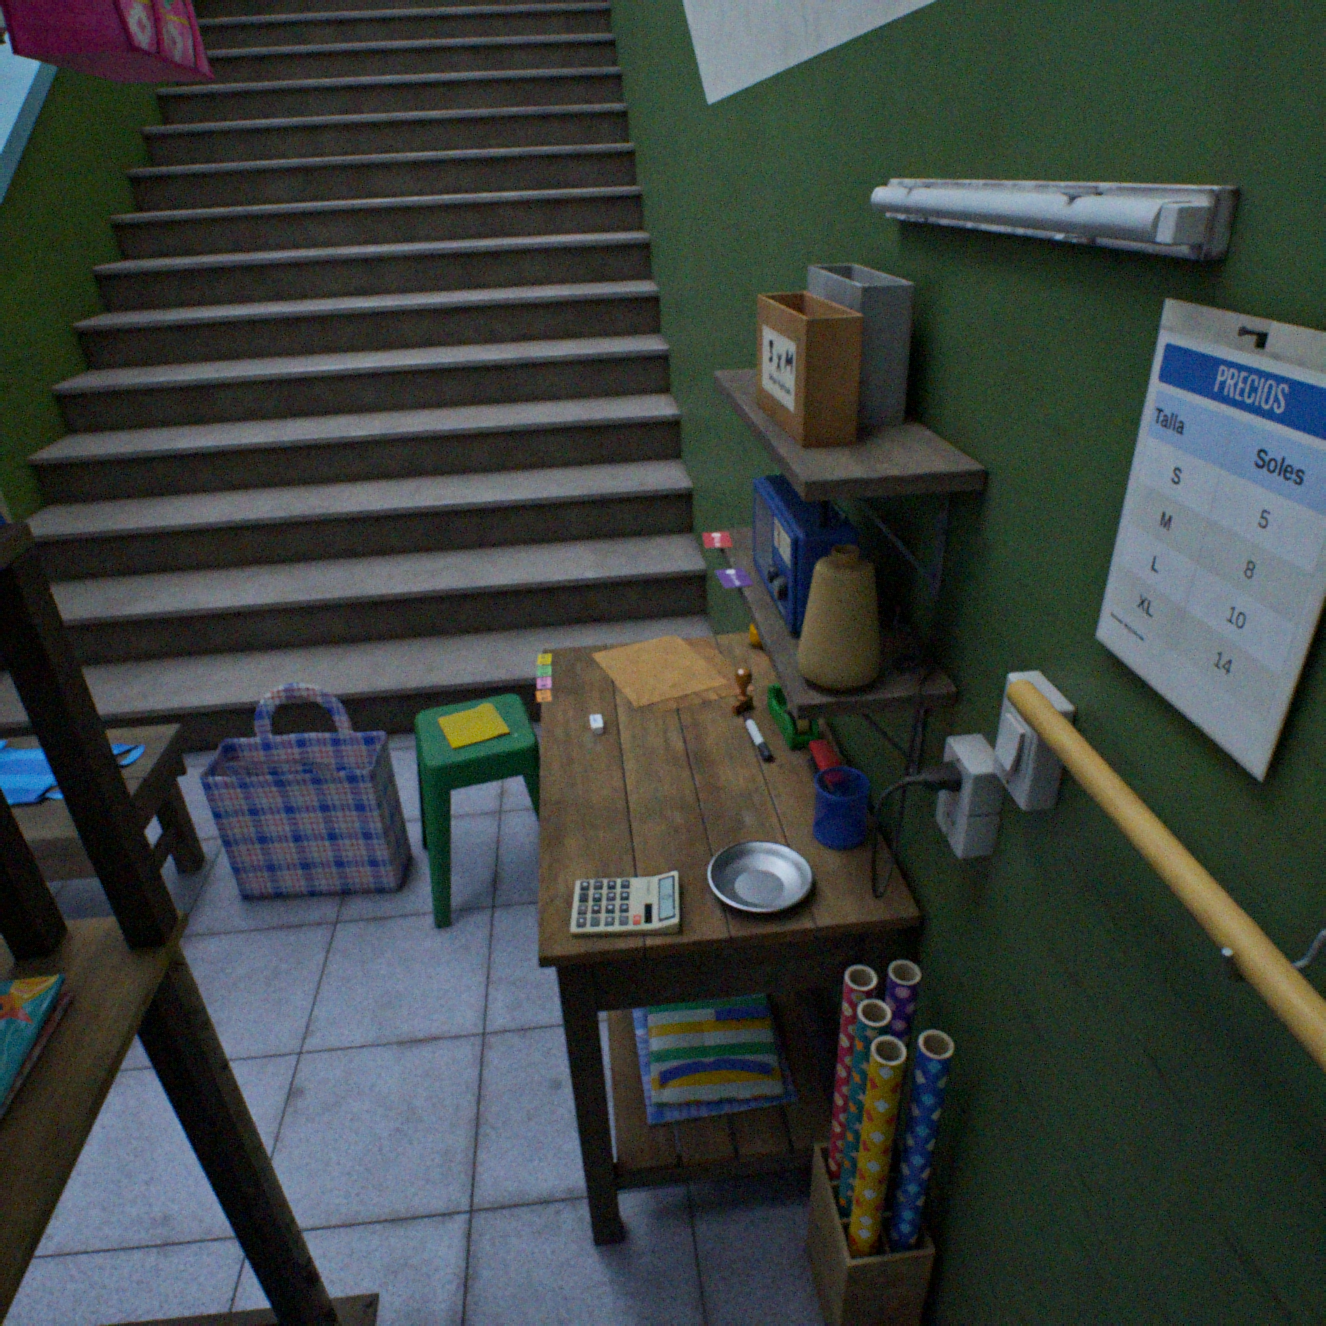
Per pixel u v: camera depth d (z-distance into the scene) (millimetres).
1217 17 565
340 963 2190
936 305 1053
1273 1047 598
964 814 1004
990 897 1044
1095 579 772
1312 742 546
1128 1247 797
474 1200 1664
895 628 1231
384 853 2337
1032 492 868
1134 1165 779
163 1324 1295
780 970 1317
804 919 1256
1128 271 687
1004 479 924
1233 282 577
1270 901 592
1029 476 871
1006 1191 1059
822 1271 1439
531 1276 1542
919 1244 1319
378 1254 1581
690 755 1617
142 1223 1636
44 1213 692
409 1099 1856
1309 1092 568
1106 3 677
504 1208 1649
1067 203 688
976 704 1040
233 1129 1116
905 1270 1285
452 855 2529
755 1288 1513
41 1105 771
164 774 2306
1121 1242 808
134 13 851
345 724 2352
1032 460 863
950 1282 1278
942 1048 1123
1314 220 508
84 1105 770
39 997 842
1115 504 733
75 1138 744
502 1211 1644
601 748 1646
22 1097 778
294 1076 1911
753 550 1415
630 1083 1650
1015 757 863
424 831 2569
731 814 1466
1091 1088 845
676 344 3579
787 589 1198
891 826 1390
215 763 2292
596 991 1295
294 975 2160
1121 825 640
